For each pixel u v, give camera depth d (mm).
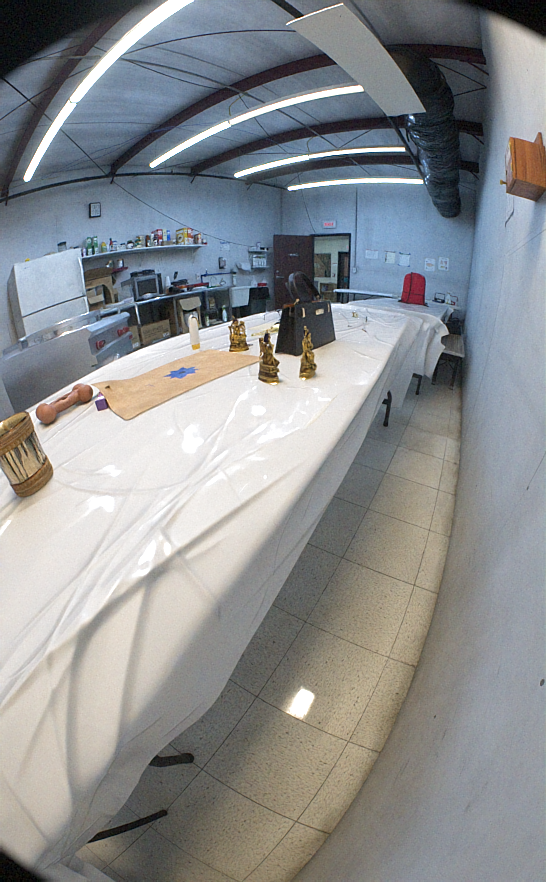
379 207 4003
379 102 704
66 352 1260
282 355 700
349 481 1432
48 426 433
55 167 976
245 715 590
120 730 109
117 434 390
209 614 204
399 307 2137
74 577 182
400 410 2100
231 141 1972
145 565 190
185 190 2824
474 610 498
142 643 158
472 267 3600
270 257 5316
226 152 2296
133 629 159
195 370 617
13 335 1818
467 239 3618
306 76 723
